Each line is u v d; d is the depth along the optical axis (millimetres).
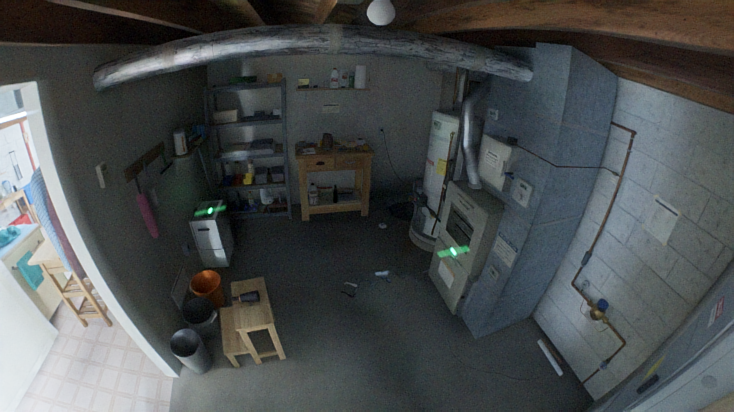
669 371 216
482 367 1619
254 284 1666
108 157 930
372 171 3721
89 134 744
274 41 943
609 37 730
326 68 2908
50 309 1096
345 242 2968
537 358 1609
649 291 905
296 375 1546
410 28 1888
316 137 3295
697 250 601
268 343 1752
